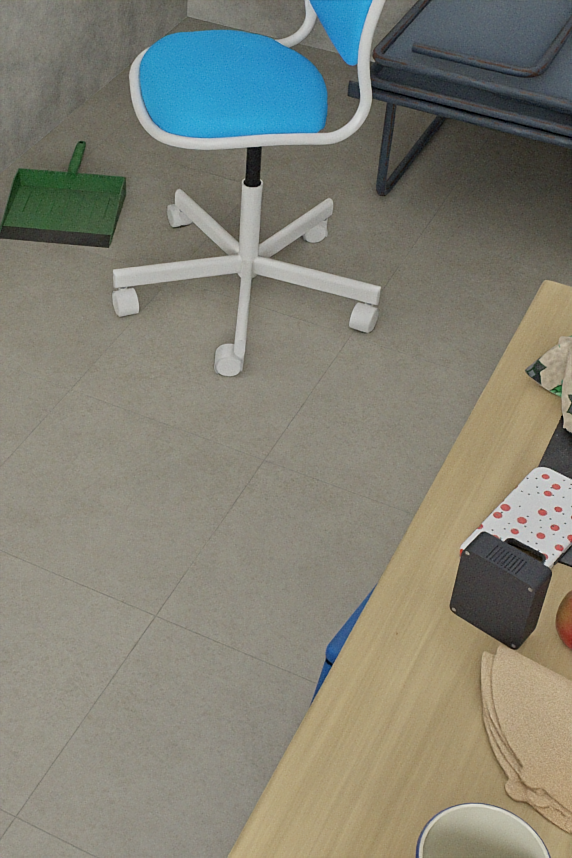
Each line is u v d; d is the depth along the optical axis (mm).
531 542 1221
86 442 2389
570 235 2897
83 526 2234
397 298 2720
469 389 2509
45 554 2187
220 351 2516
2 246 2843
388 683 1118
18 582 2141
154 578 2150
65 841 1799
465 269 2798
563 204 2989
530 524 1238
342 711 1096
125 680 1999
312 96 2343
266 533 2227
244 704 1969
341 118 3266
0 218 2922
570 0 2950
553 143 2647
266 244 2701
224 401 2476
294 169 3087
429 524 1256
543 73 2693
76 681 1997
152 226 2905
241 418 2441
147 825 1818
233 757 1901
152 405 2465
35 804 1840
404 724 1087
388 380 2526
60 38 3104
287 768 1055
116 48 3368
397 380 2526
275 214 2946
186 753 1905
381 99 2771
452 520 1260
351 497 2292
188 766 1889
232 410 2457
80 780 1870
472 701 1105
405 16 2854
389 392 2500
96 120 3246
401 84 2737
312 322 2657
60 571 2159
